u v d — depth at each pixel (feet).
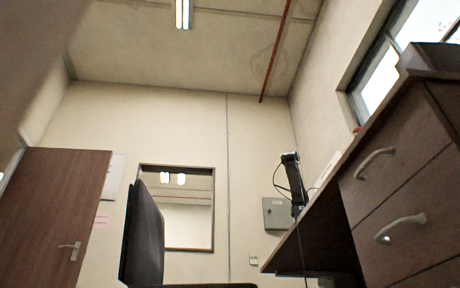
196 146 10.907
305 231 4.242
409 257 2.026
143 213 3.991
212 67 11.838
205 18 10.229
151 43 10.983
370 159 2.341
